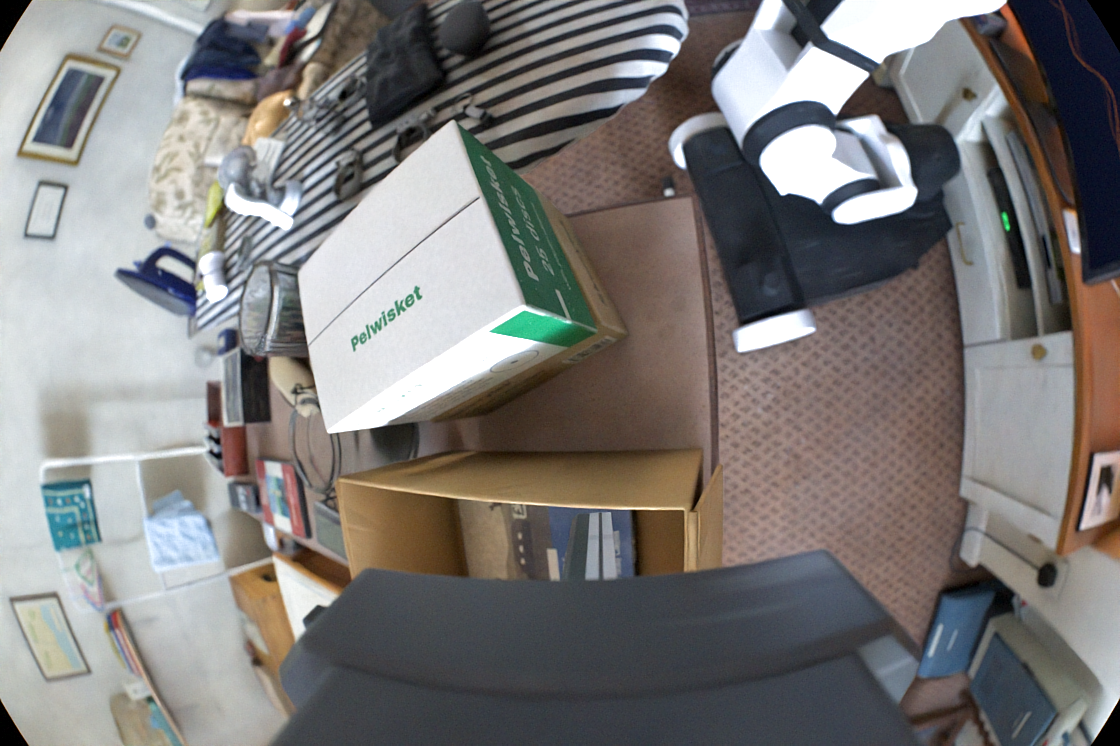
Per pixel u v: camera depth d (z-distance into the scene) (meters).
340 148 0.434
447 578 0.062
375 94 0.350
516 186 0.231
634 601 0.053
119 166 0.837
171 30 0.782
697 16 0.932
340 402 0.211
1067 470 0.229
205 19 0.927
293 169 0.495
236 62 1.023
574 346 0.283
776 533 0.886
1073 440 0.223
